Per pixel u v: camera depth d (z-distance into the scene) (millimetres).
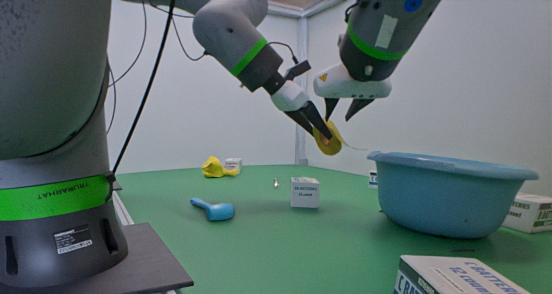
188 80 1440
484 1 803
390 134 1222
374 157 560
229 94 1540
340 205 772
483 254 472
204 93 1494
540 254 480
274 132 1713
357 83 510
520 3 741
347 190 993
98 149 310
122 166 1492
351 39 420
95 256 327
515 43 760
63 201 293
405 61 1065
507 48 777
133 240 434
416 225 549
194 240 517
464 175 451
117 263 355
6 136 133
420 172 492
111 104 1358
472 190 461
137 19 1245
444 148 1019
